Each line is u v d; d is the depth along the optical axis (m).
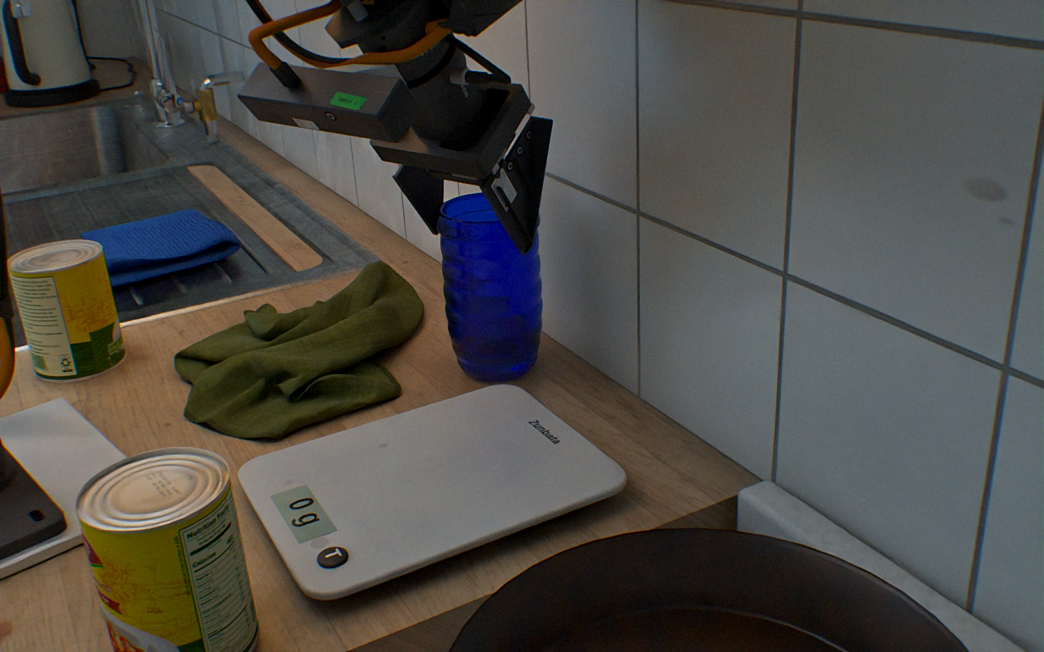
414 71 0.668
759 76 0.587
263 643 0.559
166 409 0.815
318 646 0.555
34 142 1.922
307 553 0.602
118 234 1.173
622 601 0.556
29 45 1.963
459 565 0.613
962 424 0.517
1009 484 0.500
